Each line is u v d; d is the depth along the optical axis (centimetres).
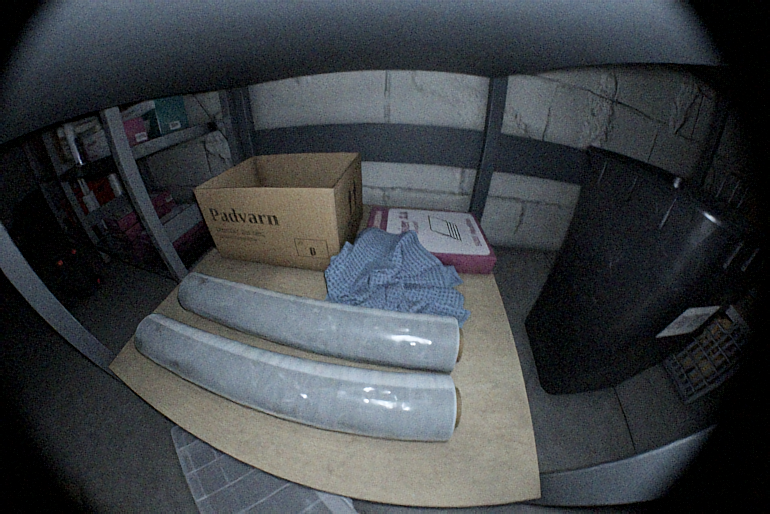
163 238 46.3
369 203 78.9
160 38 9.8
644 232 16.8
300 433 22.2
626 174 19.6
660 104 32.8
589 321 25.8
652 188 15.2
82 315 45.0
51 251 77.0
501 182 65.1
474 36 17.1
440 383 21.4
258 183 66.7
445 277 41.7
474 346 32.3
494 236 76.6
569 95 44.5
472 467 17.4
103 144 34.8
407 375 23.1
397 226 54.1
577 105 45.2
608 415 24.5
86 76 8.9
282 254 47.8
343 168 61.0
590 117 45.6
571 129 49.7
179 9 7.3
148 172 89.6
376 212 60.5
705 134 27.4
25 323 32.1
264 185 68.0
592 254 27.4
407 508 20.5
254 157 62.7
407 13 13.4
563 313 33.5
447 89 53.4
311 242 44.3
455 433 21.5
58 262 41.2
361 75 55.4
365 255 45.7
